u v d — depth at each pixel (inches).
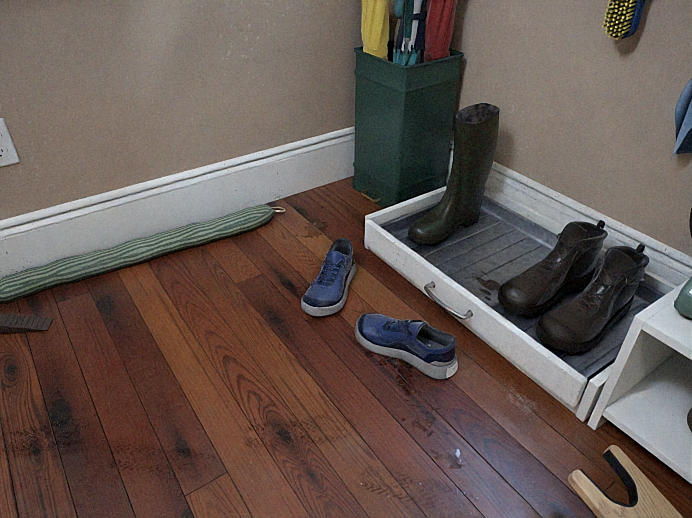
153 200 60.51
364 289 55.65
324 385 45.14
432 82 60.32
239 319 51.78
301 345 48.96
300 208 69.07
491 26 58.20
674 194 47.82
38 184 53.17
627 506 33.73
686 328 34.23
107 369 46.45
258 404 43.49
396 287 55.97
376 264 59.23
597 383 40.00
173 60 54.90
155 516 35.86
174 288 55.59
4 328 49.51
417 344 45.46
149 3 51.01
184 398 43.94
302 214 67.86
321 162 72.09
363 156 68.84
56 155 52.83
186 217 64.09
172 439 40.75
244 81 60.58
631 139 49.42
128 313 52.37
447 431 41.50
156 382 45.30
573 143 54.60
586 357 45.22
